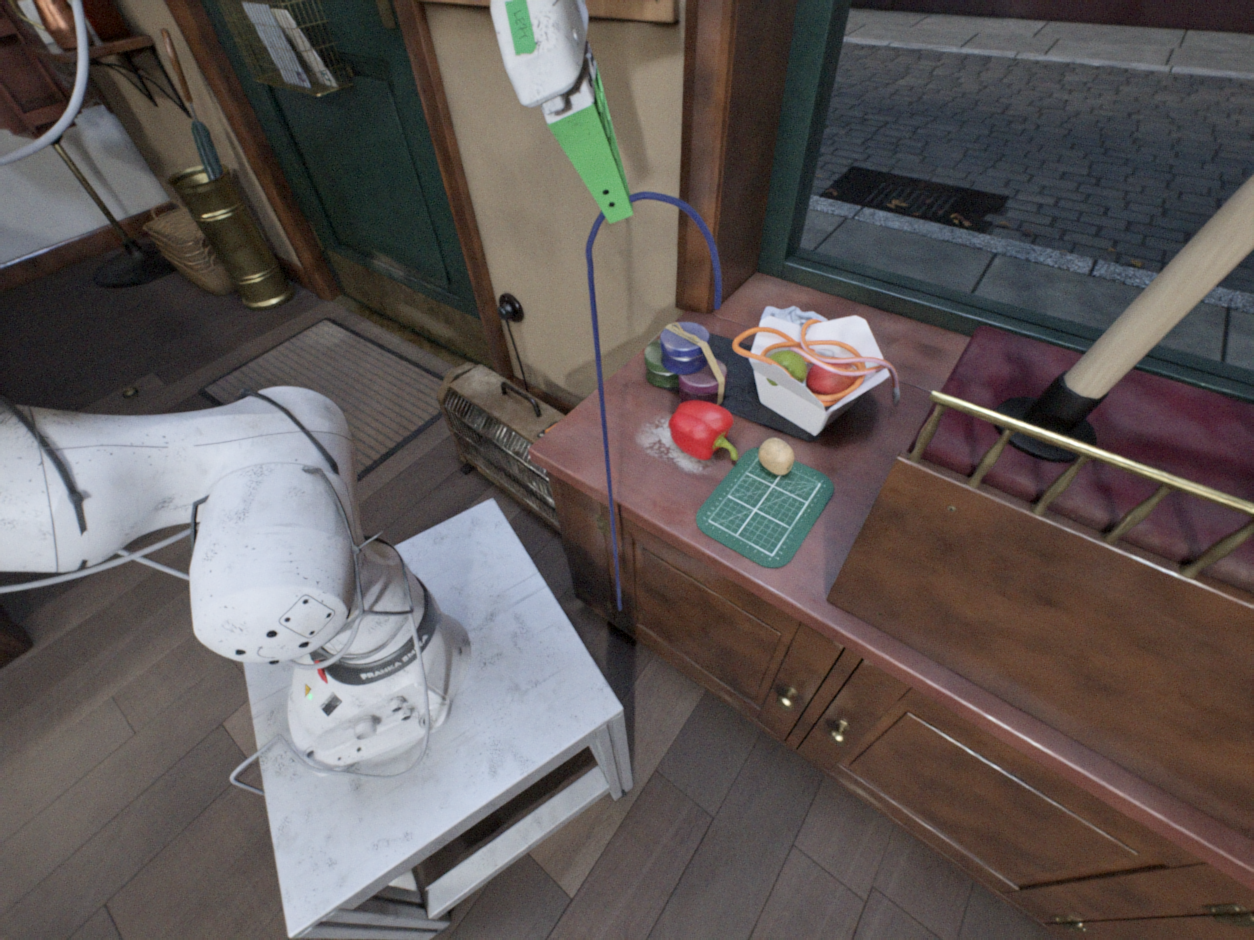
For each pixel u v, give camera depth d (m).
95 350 2.047
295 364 1.908
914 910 0.863
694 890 0.895
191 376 1.905
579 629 1.206
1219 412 0.445
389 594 0.521
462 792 0.604
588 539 0.939
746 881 0.899
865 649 0.599
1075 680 0.476
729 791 0.985
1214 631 0.374
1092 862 0.617
